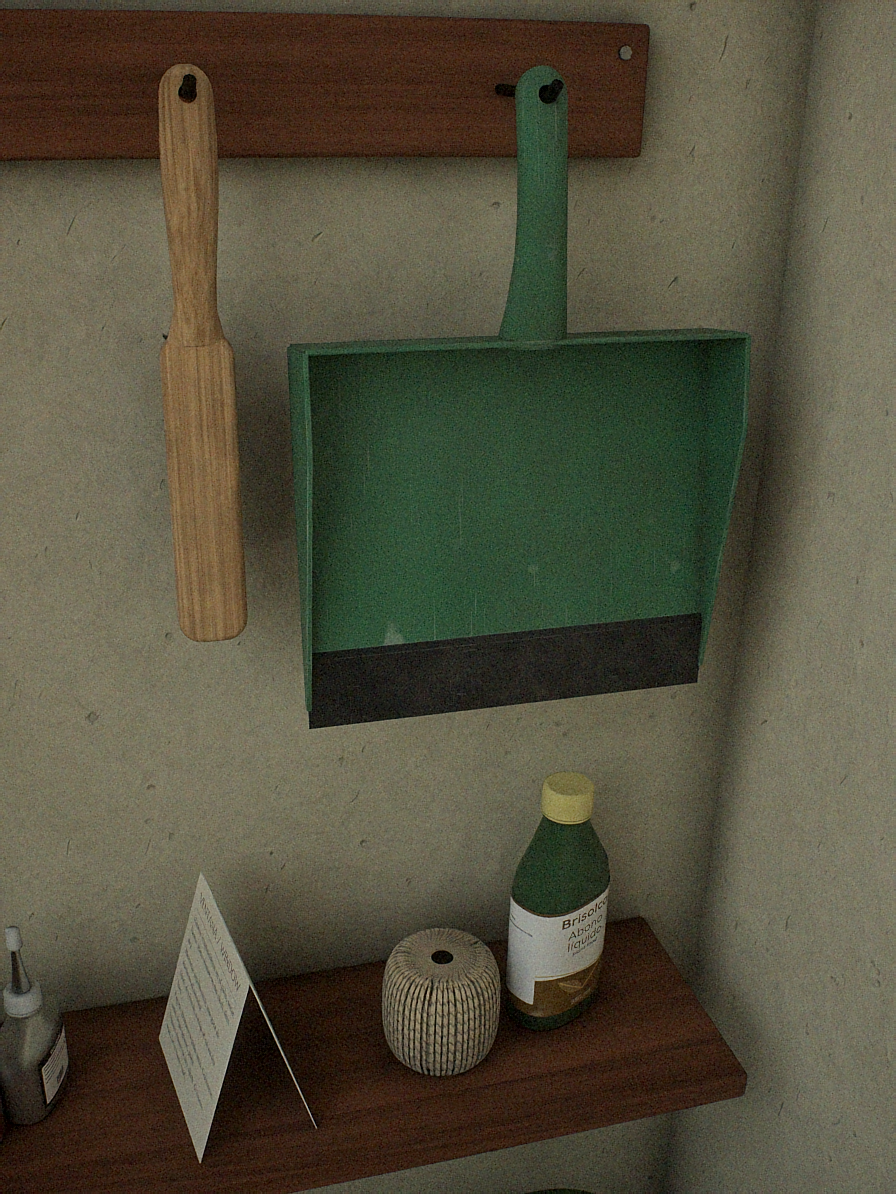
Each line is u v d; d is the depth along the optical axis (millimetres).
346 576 694
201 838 821
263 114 638
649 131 715
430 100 658
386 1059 813
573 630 738
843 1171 800
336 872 862
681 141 723
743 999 917
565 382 702
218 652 771
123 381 690
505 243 719
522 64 664
